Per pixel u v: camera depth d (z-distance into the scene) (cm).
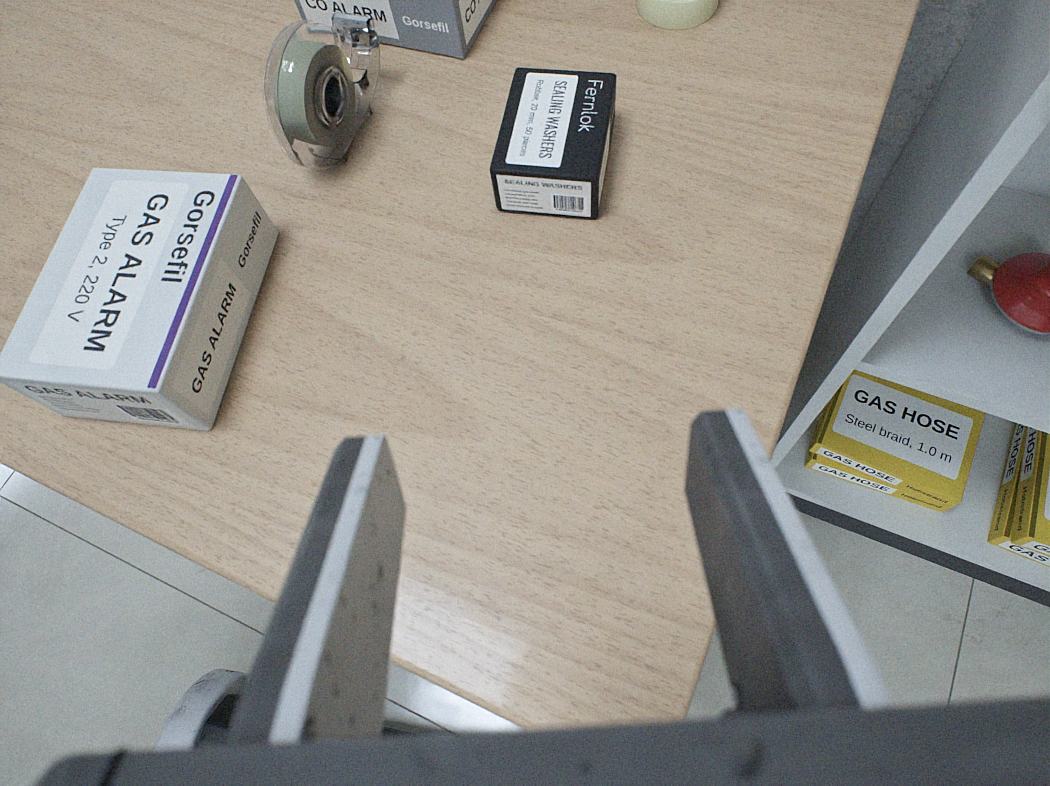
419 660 30.1
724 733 5.7
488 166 41.3
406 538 32.3
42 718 107.1
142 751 6.0
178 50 48.0
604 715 28.6
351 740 5.9
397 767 5.7
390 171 41.8
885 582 105.3
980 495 97.9
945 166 52.8
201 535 33.2
